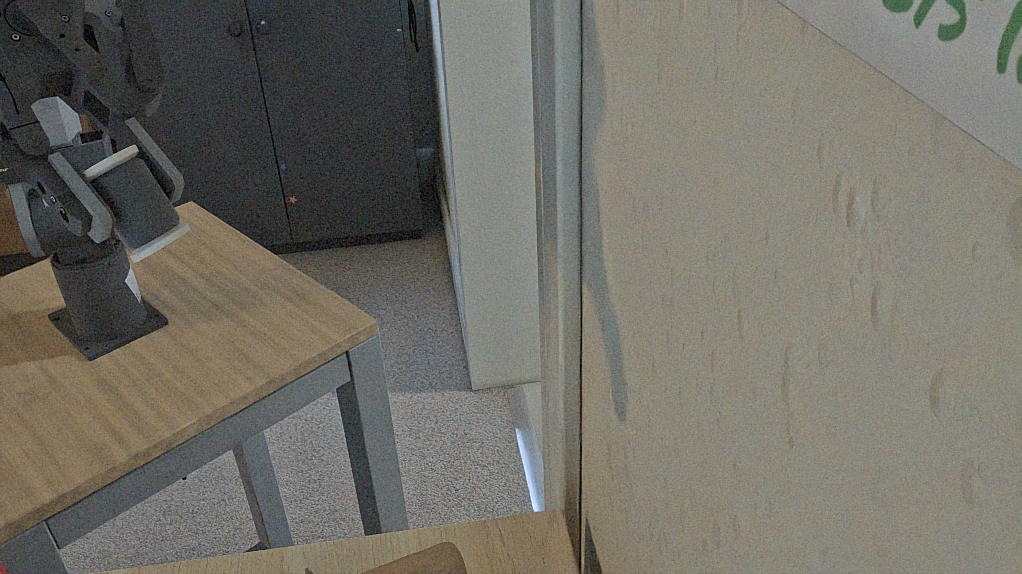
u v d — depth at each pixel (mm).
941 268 175
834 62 208
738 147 275
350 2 2042
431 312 2154
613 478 537
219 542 1578
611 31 415
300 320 842
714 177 299
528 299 1797
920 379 187
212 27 2025
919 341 186
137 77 404
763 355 274
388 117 2207
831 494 237
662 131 353
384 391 881
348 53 2106
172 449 726
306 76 2120
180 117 2126
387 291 2239
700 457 353
